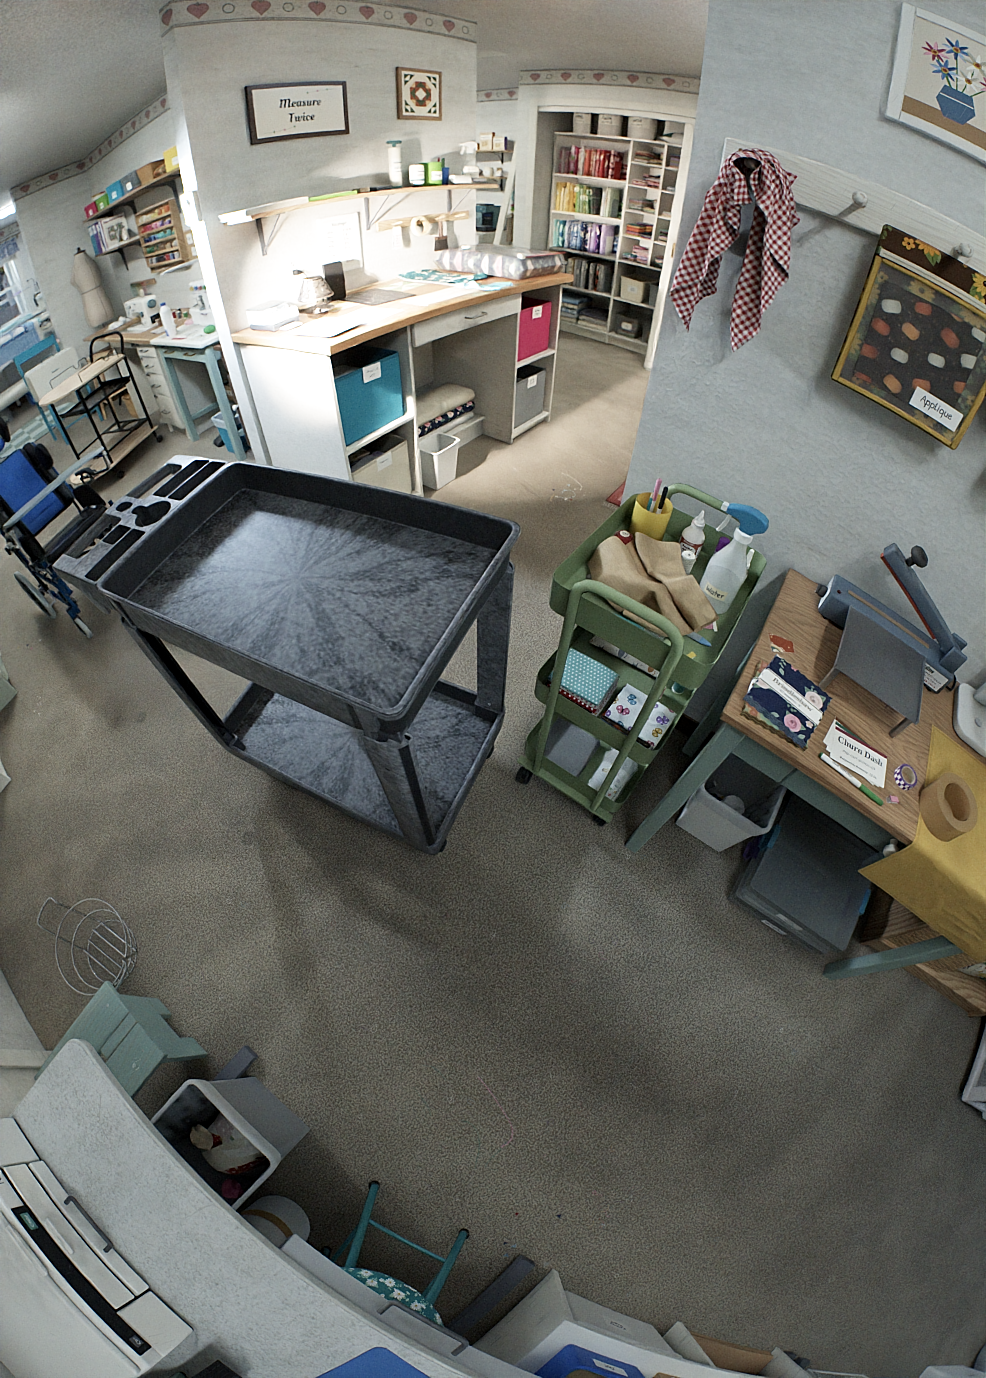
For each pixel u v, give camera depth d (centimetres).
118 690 168.3
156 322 226.6
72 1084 46.2
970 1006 103.2
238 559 92.5
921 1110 91.7
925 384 49.9
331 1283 39.3
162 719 162.0
